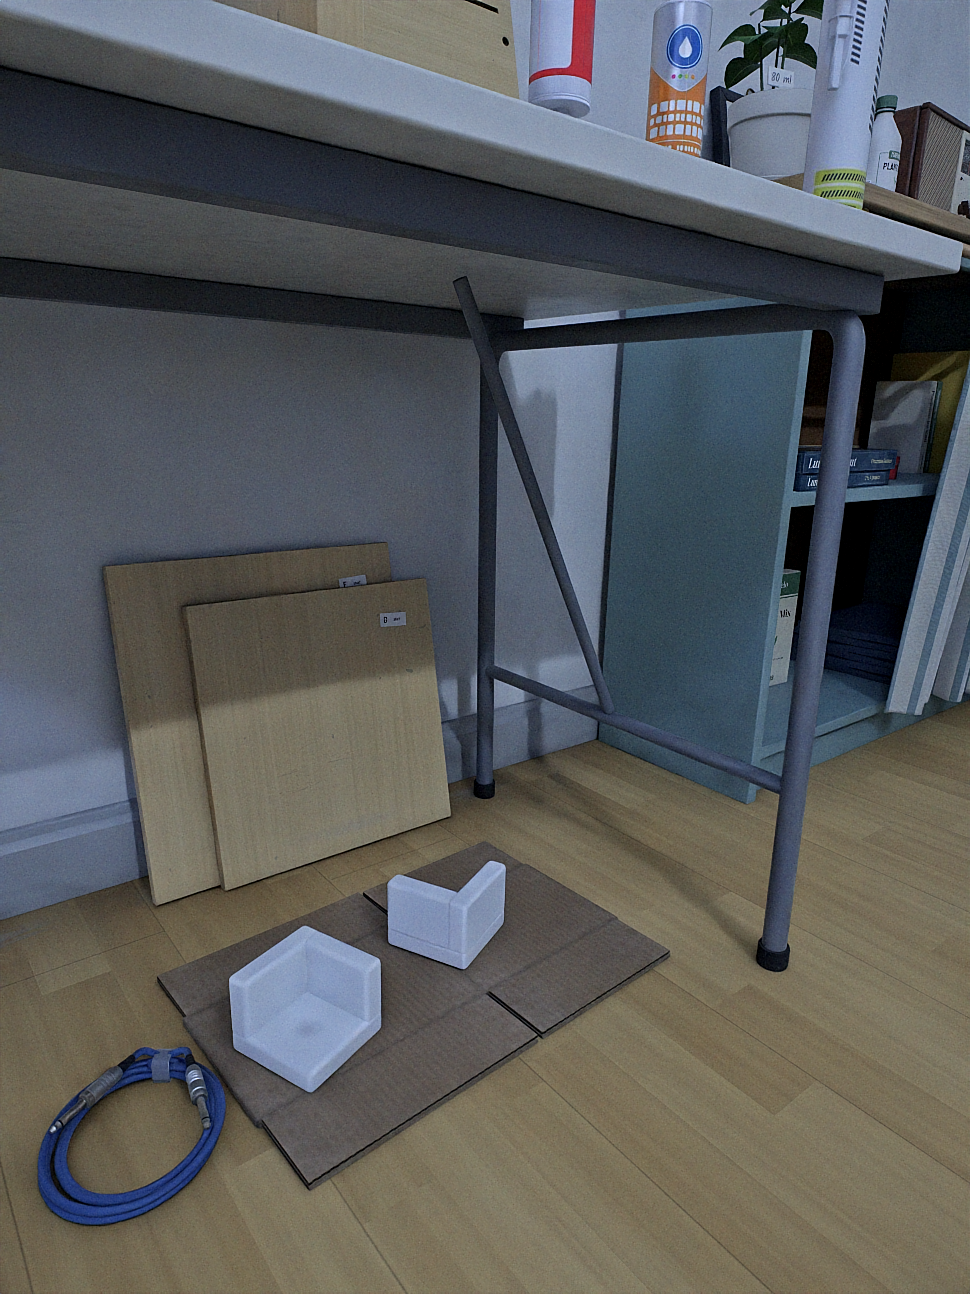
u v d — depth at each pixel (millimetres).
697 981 847
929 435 1660
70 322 843
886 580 1885
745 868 1063
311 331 1001
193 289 817
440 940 843
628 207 503
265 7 499
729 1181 625
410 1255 564
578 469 1323
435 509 1171
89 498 891
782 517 1125
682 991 831
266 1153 639
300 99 341
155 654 937
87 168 337
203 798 977
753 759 1221
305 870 1035
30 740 910
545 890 988
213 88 331
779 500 1121
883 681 1553
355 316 928
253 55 321
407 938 863
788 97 1079
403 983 821
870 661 1570
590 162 432
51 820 938
